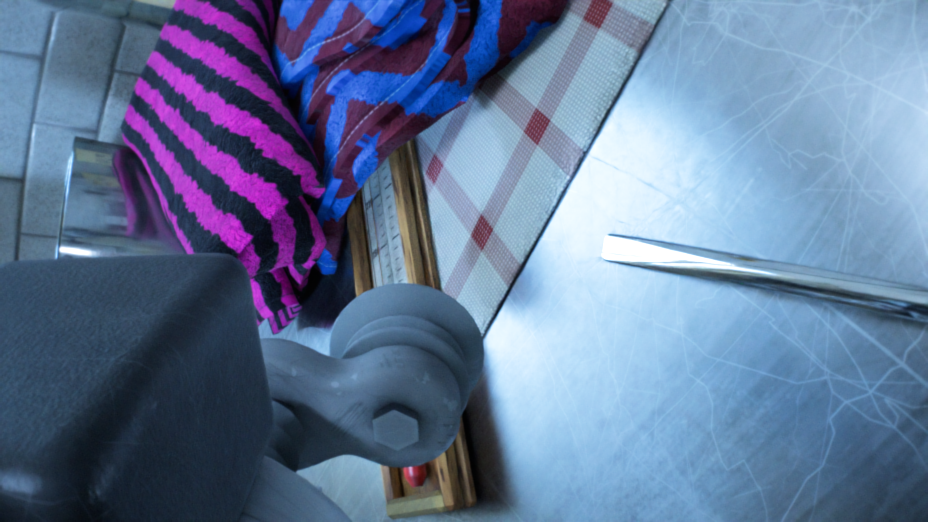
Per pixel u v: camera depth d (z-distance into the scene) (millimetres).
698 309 157
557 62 205
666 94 170
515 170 218
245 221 229
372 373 108
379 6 220
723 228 153
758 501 136
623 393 174
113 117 611
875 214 120
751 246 146
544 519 193
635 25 179
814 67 133
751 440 140
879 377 116
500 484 211
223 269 55
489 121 232
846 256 125
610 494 173
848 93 126
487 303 224
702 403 153
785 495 131
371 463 280
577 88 197
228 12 292
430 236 254
